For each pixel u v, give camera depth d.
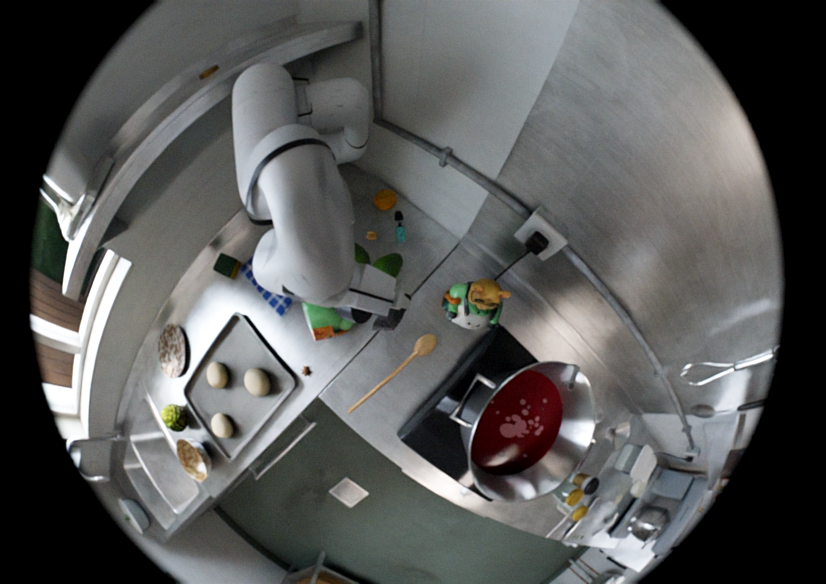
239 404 0.478
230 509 0.850
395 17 0.210
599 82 0.132
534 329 0.591
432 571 0.793
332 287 0.191
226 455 0.404
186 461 0.342
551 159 0.281
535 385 0.412
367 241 0.650
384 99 0.413
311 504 1.014
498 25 0.153
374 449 1.206
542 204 0.361
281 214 0.155
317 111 0.240
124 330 0.343
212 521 0.614
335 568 0.755
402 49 0.272
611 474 0.413
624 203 0.226
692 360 0.202
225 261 0.577
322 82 0.223
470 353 0.566
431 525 1.004
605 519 0.321
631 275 0.287
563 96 0.187
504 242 0.524
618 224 0.257
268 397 0.496
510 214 0.443
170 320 0.530
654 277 0.242
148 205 0.303
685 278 0.179
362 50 0.312
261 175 0.149
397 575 0.766
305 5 0.219
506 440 0.374
